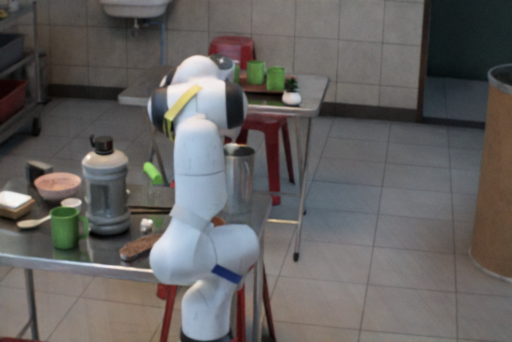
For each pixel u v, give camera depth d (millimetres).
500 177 3834
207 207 1889
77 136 5731
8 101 5354
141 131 5844
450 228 4480
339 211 4665
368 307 3713
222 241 1937
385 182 5066
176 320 3588
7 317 3556
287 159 4977
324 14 5988
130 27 6287
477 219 4061
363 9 5922
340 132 5901
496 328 3541
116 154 2521
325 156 5455
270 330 3463
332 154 5491
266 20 6081
